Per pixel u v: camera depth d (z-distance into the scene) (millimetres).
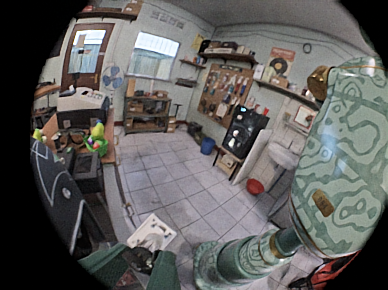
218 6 1287
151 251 56
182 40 1980
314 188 166
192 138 2691
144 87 2060
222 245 480
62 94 213
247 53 1612
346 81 132
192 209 1163
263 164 1816
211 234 945
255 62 1669
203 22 1945
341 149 138
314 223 125
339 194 108
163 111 2430
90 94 409
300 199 186
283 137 1567
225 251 401
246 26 1677
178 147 2181
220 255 403
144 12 1092
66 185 57
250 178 1997
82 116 351
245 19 1520
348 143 124
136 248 53
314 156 207
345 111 142
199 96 2796
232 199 1472
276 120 1622
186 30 1873
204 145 2179
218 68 2282
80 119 346
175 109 2874
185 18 1661
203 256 504
